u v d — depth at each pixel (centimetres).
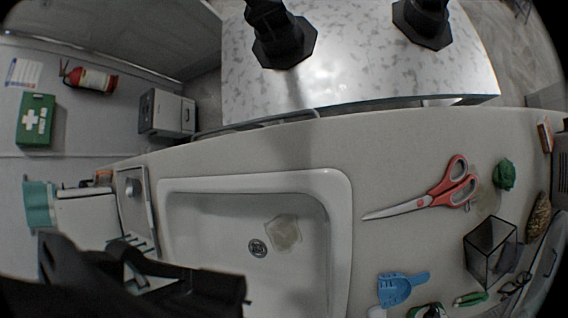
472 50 23.1
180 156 38.8
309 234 39.7
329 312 24.7
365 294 23.1
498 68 47.9
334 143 25.7
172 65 127.7
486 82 22.4
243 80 52.2
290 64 45.2
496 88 20.6
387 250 22.3
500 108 12.6
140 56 102.5
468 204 16.2
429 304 17.4
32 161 37.0
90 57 69.2
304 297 35.2
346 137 25.0
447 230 18.1
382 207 22.9
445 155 18.7
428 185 20.0
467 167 16.2
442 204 18.8
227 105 54.5
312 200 38.6
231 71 54.0
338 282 24.3
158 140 138.1
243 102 52.1
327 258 31.5
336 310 24.1
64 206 33.1
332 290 24.7
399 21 32.1
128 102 108.7
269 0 28.5
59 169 56.6
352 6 37.9
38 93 33.4
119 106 101.2
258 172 30.7
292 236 41.3
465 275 15.1
